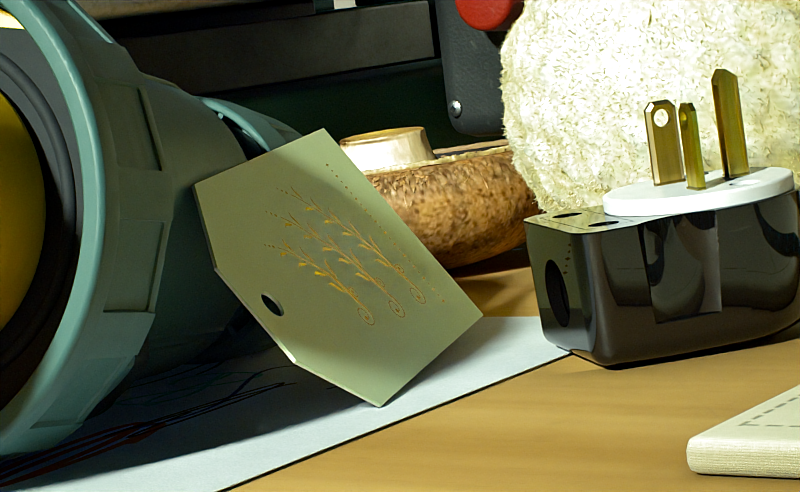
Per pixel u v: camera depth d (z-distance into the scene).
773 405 0.317
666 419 0.344
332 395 0.399
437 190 0.527
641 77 0.458
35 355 0.351
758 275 0.393
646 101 0.458
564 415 0.357
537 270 0.413
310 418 0.379
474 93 0.630
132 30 0.674
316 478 0.333
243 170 0.403
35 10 0.336
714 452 0.300
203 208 0.378
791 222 0.397
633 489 0.300
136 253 0.343
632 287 0.387
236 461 0.350
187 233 0.382
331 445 0.353
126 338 0.346
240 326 0.435
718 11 0.456
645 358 0.391
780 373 0.371
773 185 0.395
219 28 0.687
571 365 0.403
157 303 0.379
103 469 0.357
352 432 0.362
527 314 0.473
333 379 0.372
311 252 0.402
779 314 0.396
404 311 0.417
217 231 0.376
